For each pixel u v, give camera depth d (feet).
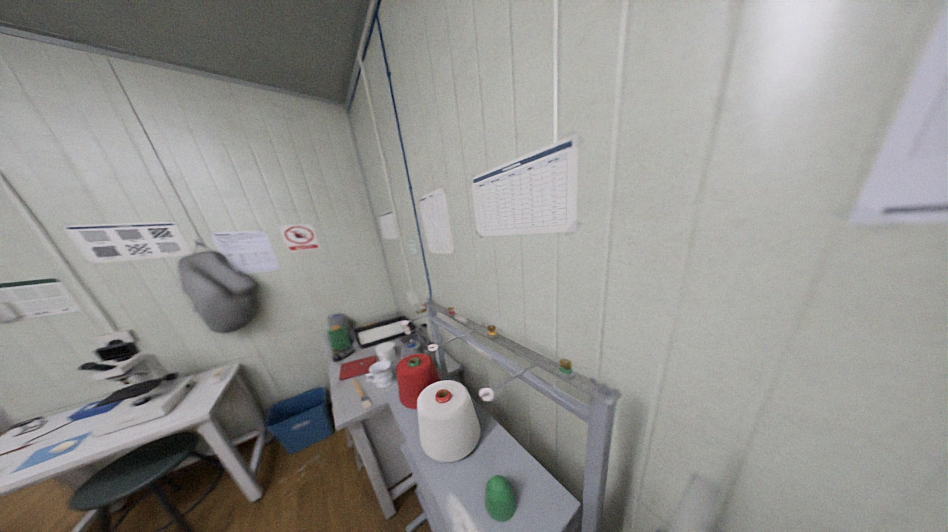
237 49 2.944
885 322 0.654
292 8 2.483
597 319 1.381
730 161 0.797
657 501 1.407
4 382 2.847
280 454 4.184
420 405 1.557
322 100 4.064
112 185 3.012
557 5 1.083
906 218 0.590
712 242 0.890
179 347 3.659
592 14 0.986
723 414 1.017
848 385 0.734
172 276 3.468
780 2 0.644
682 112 0.855
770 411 0.895
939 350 0.605
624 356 1.311
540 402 2.078
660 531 1.373
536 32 1.192
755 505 1.018
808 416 0.820
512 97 1.417
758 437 0.945
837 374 0.745
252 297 3.955
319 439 4.384
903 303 0.625
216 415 4.091
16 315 2.766
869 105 0.588
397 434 3.036
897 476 0.710
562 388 1.795
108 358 2.751
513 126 1.471
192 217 3.466
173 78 3.121
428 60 1.968
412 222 3.315
